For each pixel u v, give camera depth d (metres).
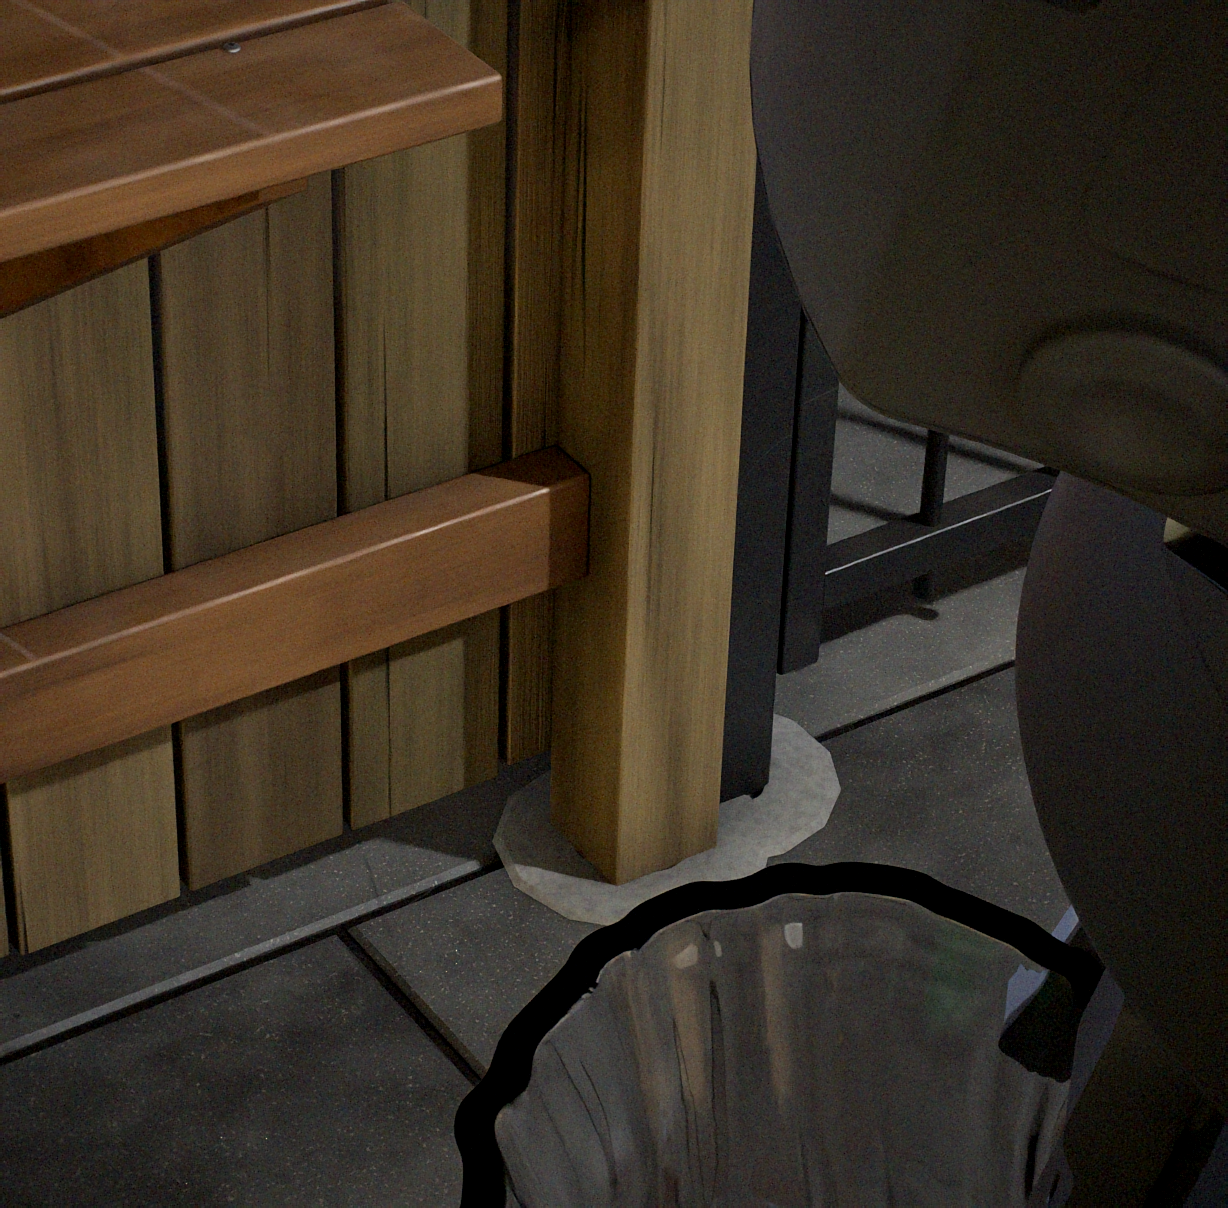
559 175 1.952
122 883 2.031
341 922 2.134
